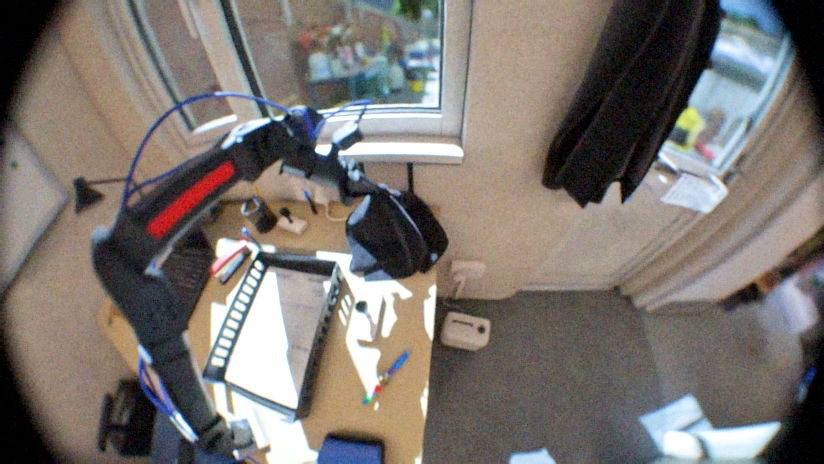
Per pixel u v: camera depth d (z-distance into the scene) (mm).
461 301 1179
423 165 536
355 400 324
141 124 398
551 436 663
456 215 671
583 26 219
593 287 1151
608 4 171
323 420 295
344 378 350
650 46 132
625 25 139
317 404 314
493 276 969
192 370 159
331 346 391
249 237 498
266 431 266
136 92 326
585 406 720
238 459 191
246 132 194
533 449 640
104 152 369
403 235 472
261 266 518
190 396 148
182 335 150
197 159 166
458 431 744
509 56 301
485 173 530
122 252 90
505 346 994
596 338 942
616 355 851
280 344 369
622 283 1091
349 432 284
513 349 979
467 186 573
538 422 721
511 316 1098
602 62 200
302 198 622
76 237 279
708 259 521
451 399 846
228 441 181
